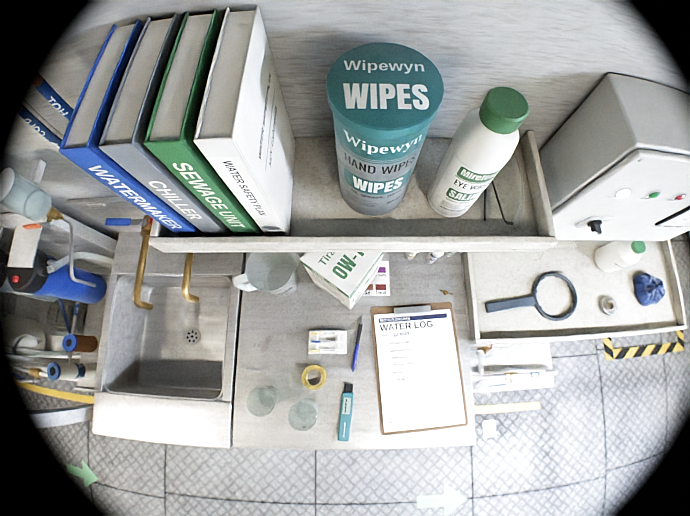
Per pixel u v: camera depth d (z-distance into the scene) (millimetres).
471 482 1516
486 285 902
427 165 521
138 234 929
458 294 893
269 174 366
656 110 362
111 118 261
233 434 778
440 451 1562
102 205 737
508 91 303
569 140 476
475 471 1532
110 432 764
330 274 631
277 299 881
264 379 820
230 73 276
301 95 445
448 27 340
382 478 1521
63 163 574
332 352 831
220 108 264
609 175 400
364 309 877
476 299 890
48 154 538
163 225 430
